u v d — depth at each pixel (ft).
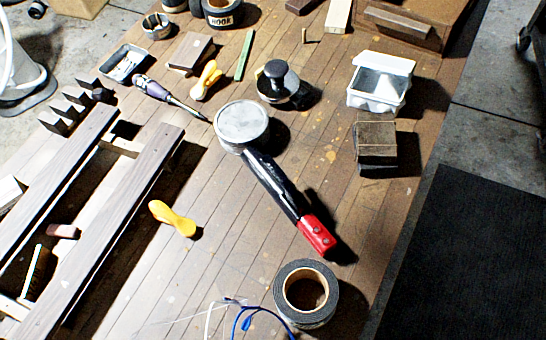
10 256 2.209
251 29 3.100
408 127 2.539
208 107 2.777
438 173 5.575
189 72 2.933
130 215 2.257
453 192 5.406
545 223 5.078
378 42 2.934
